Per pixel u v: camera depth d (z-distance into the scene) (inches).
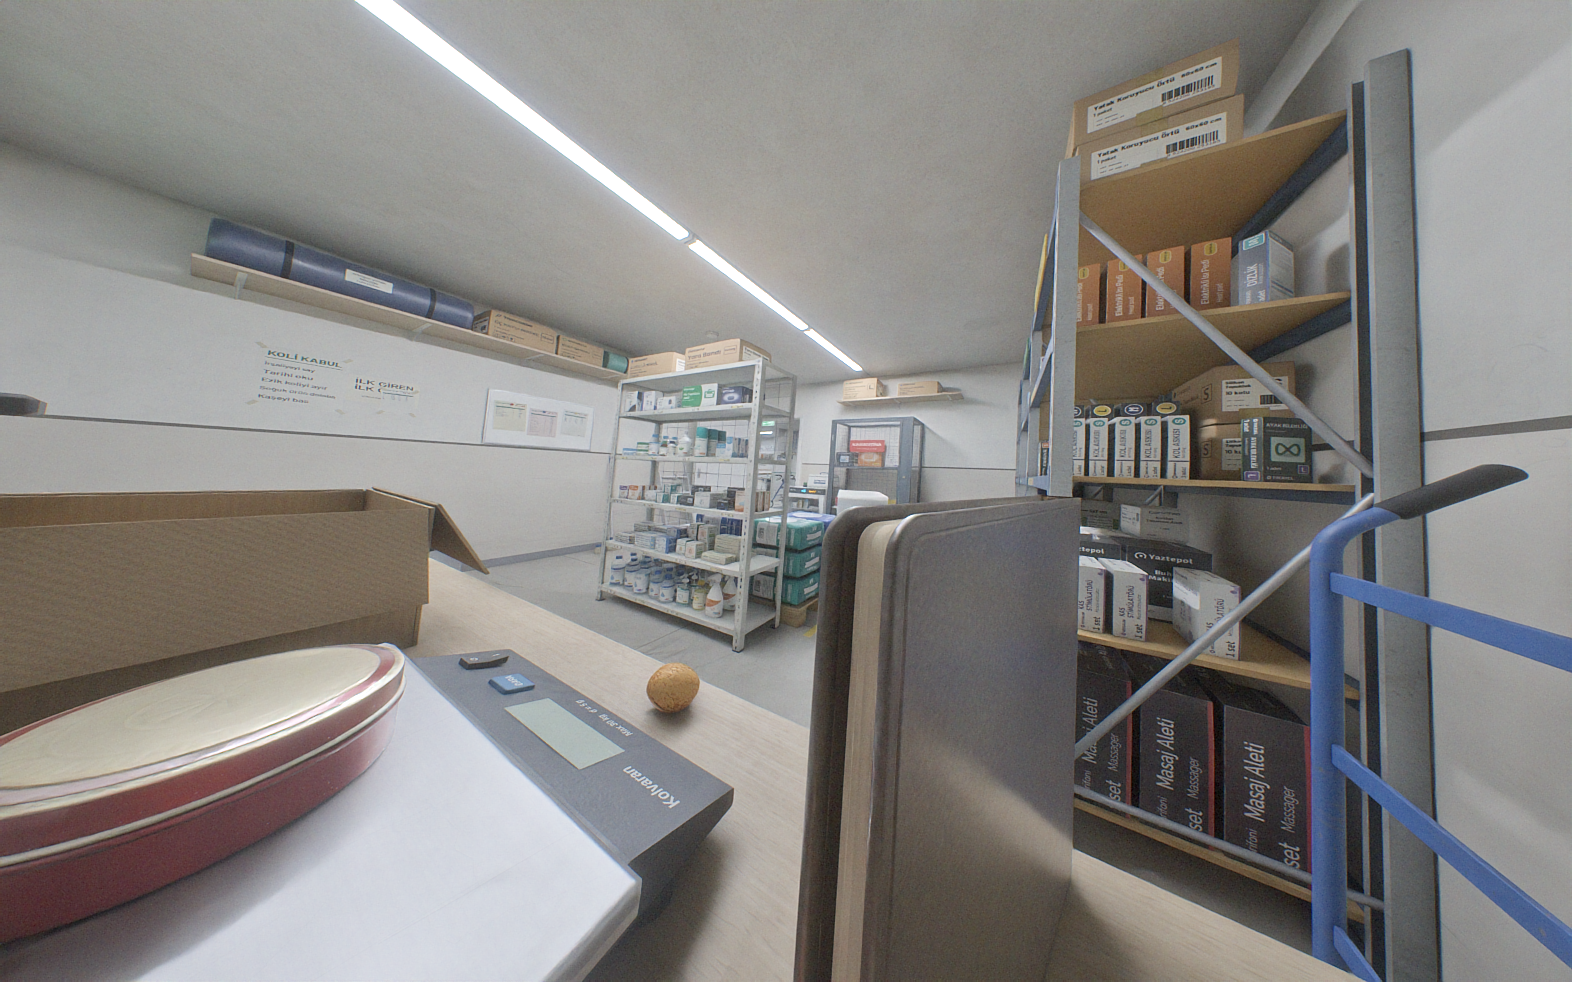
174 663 9.81
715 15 35.26
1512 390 19.19
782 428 377.67
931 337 114.55
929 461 148.13
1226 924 5.99
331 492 19.53
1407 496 18.27
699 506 71.98
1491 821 19.36
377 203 63.61
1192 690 29.88
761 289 87.40
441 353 95.72
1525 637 11.93
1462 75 21.86
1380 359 24.23
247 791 4.84
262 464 73.15
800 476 178.24
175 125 49.76
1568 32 17.70
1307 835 25.51
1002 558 3.84
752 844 6.96
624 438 142.57
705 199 59.51
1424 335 23.34
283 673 6.38
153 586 9.09
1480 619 13.07
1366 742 24.04
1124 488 74.88
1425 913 21.61
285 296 73.45
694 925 5.69
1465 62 21.74
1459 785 20.74
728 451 69.49
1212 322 31.36
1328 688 18.86
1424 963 21.48
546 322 115.05
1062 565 5.86
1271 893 28.61
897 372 155.05
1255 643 31.98
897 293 87.71
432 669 10.05
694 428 174.50
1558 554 17.38
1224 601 29.29
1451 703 21.25
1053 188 54.41
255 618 10.02
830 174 53.51
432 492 95.08
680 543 74.88
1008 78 39.75
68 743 4.73
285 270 68.16
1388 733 22.80
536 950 4.00
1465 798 20.46
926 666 2.68
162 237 63.81
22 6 36.81
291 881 4.55
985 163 50.58
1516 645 12.13
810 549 79.58
